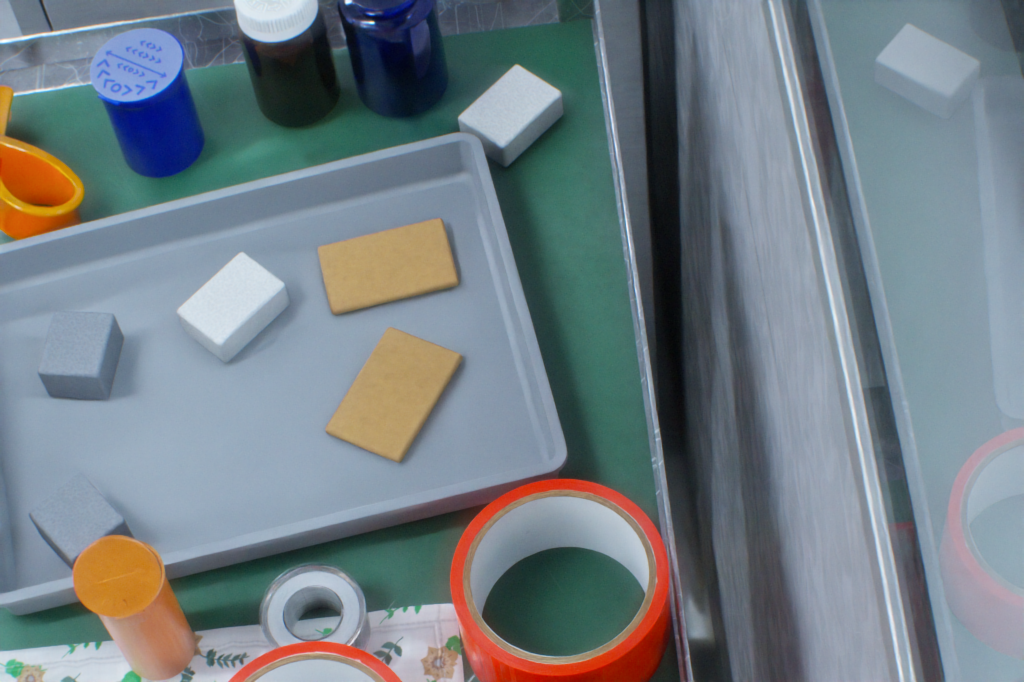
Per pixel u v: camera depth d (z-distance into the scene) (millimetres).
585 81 1189
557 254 1133
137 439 1100
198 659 1037
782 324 988
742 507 1369
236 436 1095
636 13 1429
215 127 1198
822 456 888
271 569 1058
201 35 1227
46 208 1138
